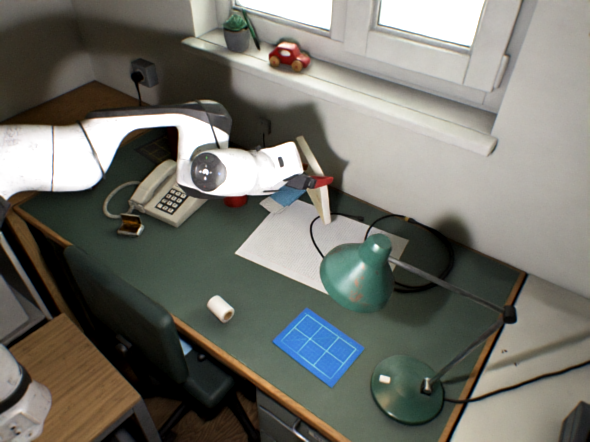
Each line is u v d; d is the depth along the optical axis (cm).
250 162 84.2
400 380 103.2
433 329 116.2
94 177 79.4
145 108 82.5
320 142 150.2
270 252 134.9
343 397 103.5
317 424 99.4
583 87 97.0
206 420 174.1
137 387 183.6
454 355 111.0
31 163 73.5
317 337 114.2
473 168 122.5
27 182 75.1
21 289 173.4
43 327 132.8
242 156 83.3
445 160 126.1
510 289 125.3
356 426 98.9
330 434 98.1
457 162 124.3
